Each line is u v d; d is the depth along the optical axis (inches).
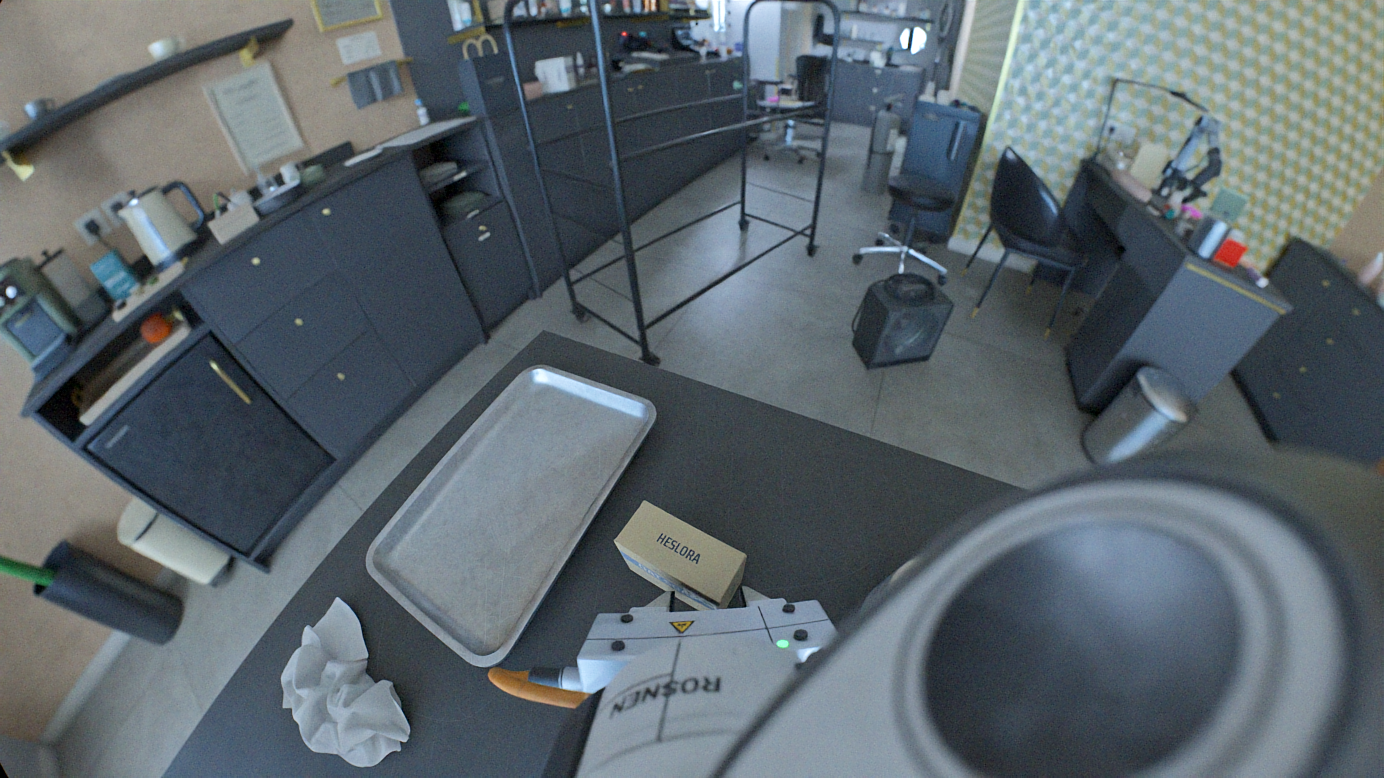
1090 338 50.56
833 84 57.32
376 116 48.41
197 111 26.07
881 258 83.58
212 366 28.29
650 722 3.28
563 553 10.30
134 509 25.70
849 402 55.40
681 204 106.29
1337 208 28.71
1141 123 48.10
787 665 4.31
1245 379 48.95
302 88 36.71
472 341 66.05
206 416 28.43
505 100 53.78
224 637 30.18
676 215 101.01
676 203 106.96
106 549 24.45
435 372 60.51
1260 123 32.98
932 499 11.79
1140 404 36.65
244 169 33.95
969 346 62.87
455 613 9.62
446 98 57.26
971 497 11.69
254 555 35.08
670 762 2.74
